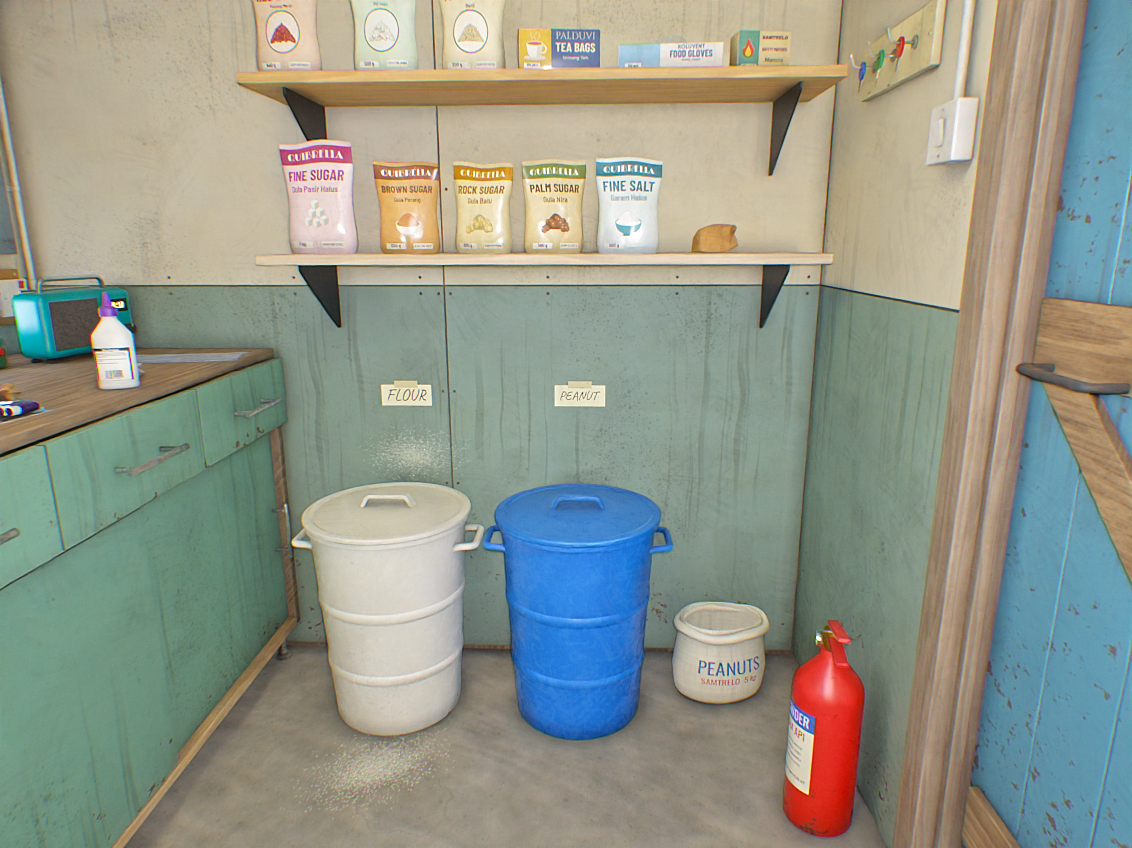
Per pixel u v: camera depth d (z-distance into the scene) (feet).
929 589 3.907
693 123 5.608
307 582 6.662
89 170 5.860
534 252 5.249
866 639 4.834
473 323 6.039
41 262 6.052
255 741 5.533
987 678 3.776
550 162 5.153
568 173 5.188
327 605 5.429
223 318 6.107
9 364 5.330
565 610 5.205
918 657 4.034
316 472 6.404
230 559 5.551
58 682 3.687
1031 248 3.261
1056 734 3.213
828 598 5.615
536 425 6.228
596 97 5.332
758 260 4.973
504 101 5.473
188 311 6.104
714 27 5.443
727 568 6.476
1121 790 2.818
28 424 3.559
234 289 6.046
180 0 5.535
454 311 6.021
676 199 5.746
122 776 4.195
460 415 6.232
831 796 4.537
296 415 6.286
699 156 5.663
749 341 5.990
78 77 5.694
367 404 6.239
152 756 4.481
